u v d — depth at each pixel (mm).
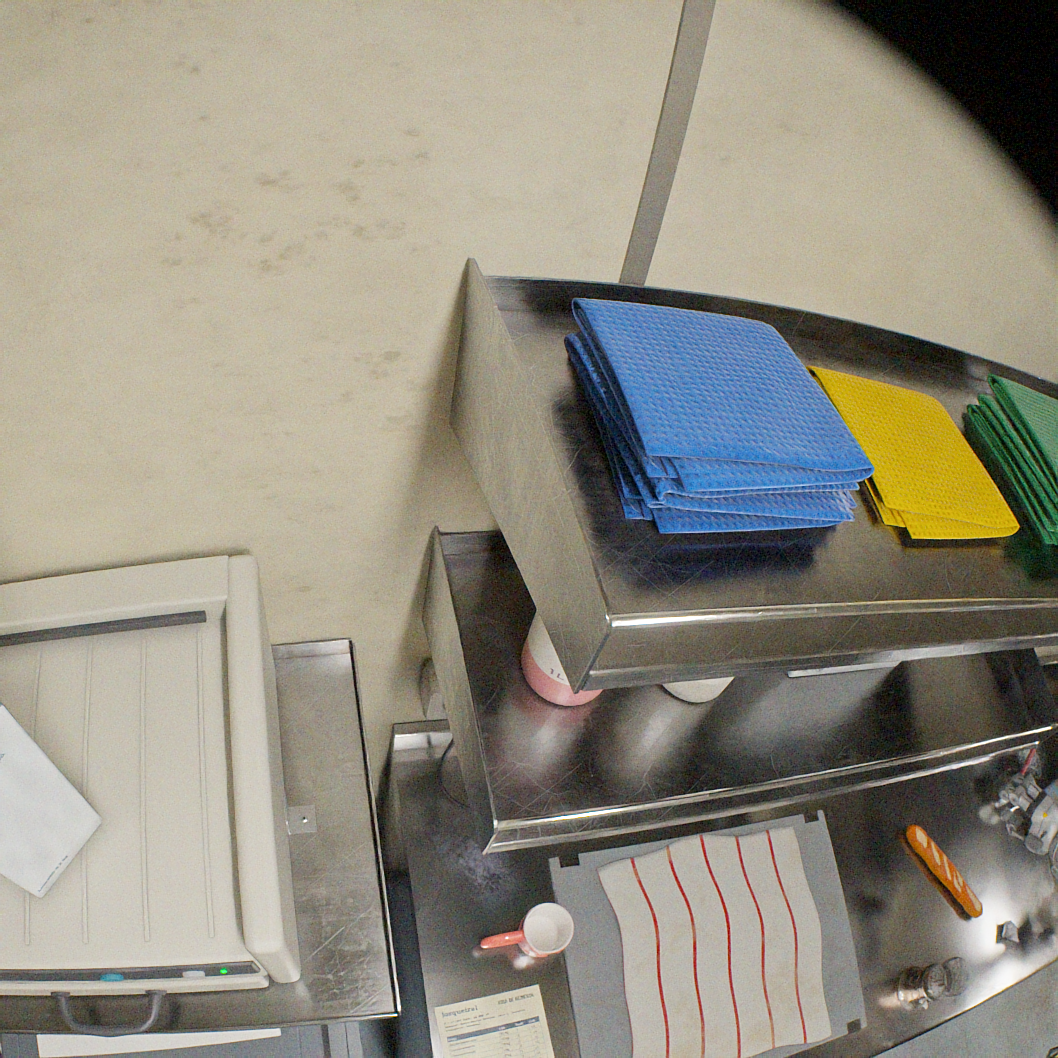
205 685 684
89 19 263
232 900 602
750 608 341
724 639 378
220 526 700
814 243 427
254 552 742
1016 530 415
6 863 517
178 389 544
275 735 762
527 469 415
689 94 326
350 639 897
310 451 626
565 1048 979
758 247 439
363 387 567
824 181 372
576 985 1011
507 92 340
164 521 682
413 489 684
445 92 340
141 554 720
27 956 575
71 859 607
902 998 970
